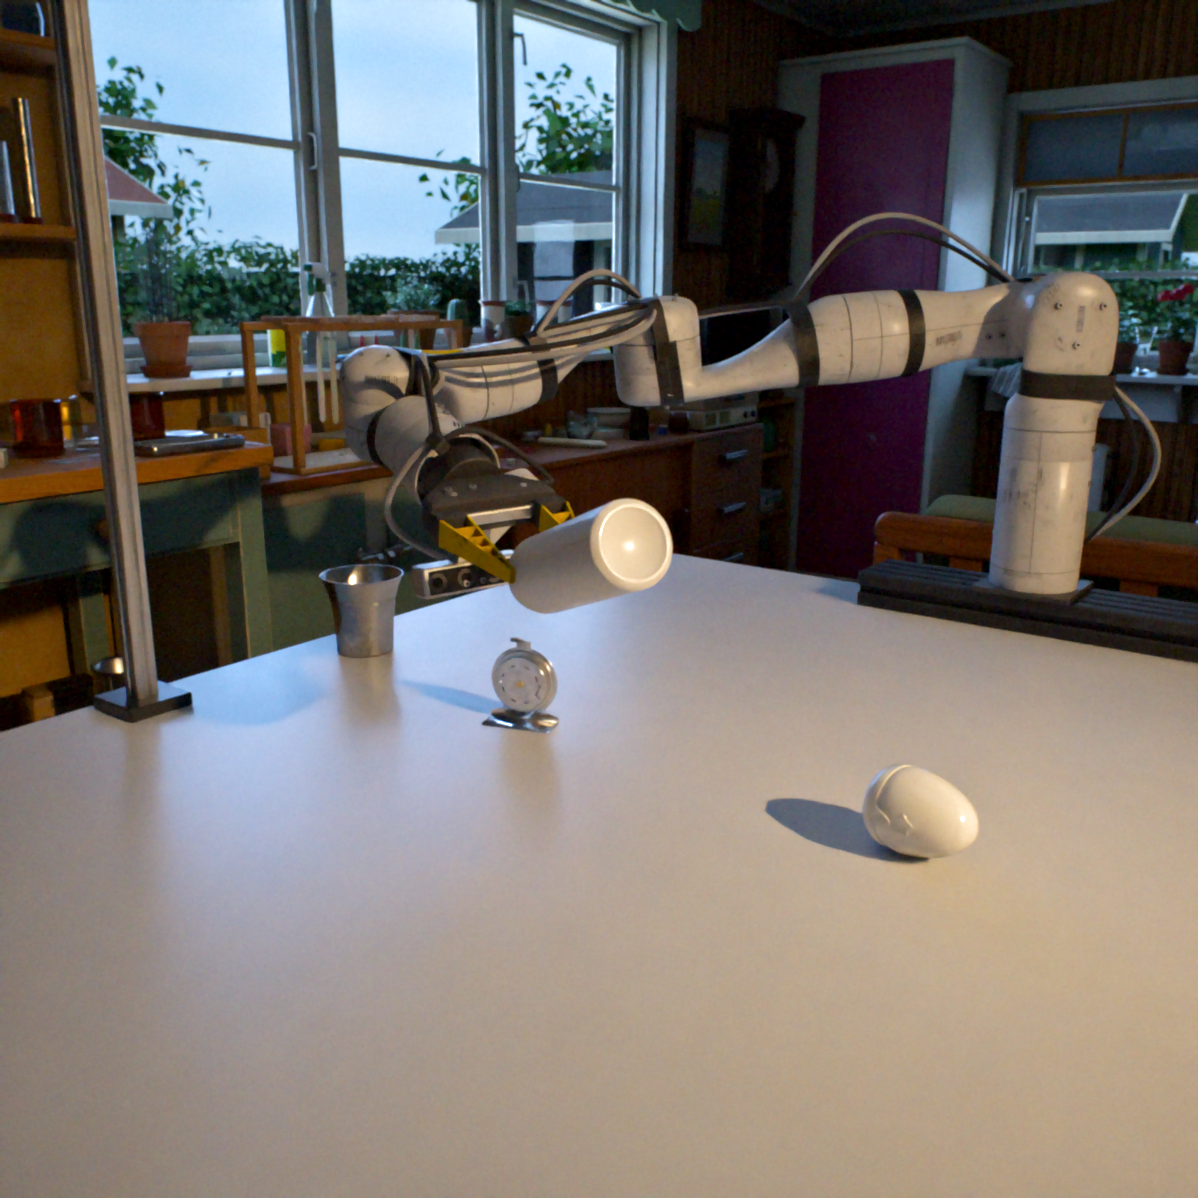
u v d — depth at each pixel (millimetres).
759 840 753
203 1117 498
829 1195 456
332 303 2735
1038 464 1171
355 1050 542
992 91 4070
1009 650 1161
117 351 910
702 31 3751
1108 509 4297
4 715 2198
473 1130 491
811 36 4359
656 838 755
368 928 647
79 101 855
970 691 1040
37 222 2009
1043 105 4122
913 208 3990
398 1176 465
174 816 784
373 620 1118
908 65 3900
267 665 1104
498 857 729
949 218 3934
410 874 707
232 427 2167
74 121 857
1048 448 1163
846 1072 528
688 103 3753
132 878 701
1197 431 4064
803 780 847
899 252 4051
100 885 692
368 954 621
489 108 3150
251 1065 531
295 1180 463
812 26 4347
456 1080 522
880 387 4196
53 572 1596
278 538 2148
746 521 3686
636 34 3593
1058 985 596
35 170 2085
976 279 4243
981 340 1201
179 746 905
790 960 617
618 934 642
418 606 2489
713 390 1167
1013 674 1087
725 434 3479
